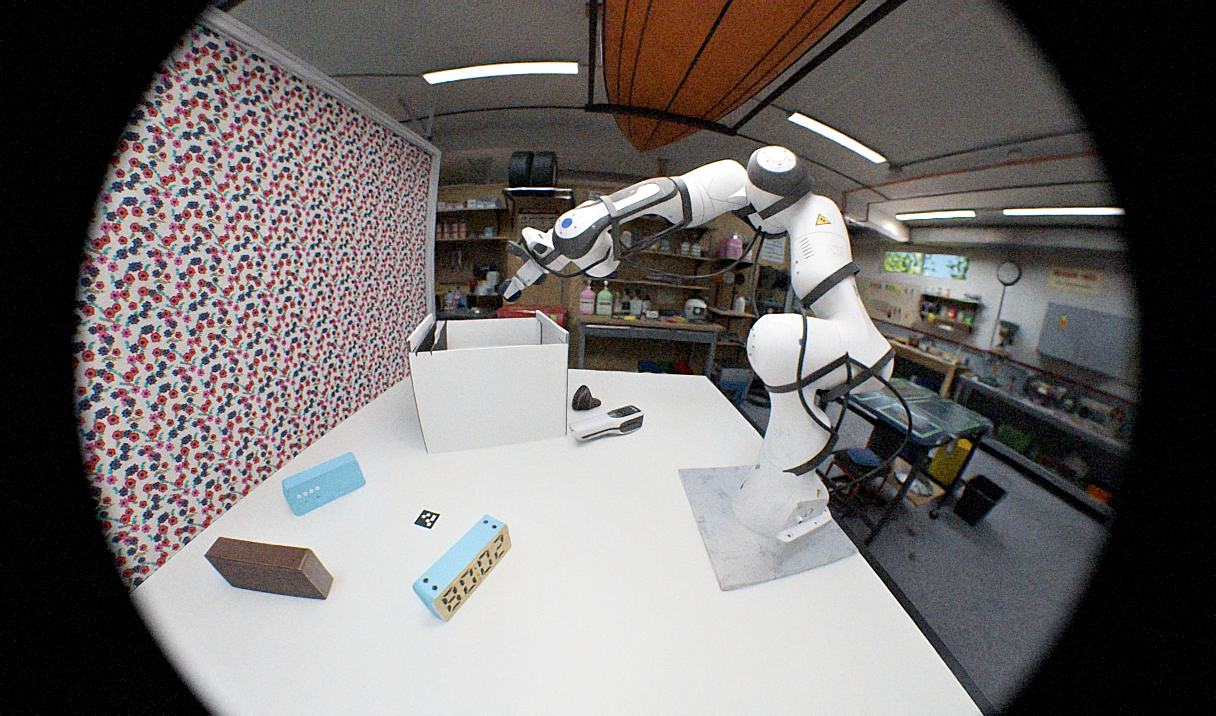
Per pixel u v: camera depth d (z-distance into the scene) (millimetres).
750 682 186
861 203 2733
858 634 205
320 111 348
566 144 2448
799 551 362
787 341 346
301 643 137
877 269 3914
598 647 245
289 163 327
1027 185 734
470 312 2503
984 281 1925
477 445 623
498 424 633
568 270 2904
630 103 1073
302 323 464
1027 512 771
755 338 384
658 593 326
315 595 195
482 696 166
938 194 1644
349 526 331
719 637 252
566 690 189
